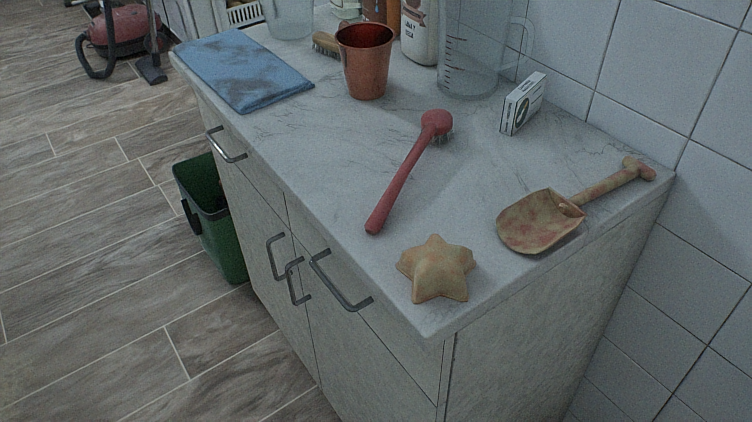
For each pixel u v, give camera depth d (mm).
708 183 709
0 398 1442
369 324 785
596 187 691
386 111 866
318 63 989
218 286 1702
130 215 1954
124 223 1925
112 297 1681
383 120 847
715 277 759
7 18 3269
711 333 805
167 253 1812
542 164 757
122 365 1505
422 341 565
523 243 640
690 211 749
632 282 894
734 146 661
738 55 614
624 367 999
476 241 652
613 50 744
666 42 678
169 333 1578
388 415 907
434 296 591
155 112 2454
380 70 853
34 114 2469
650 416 996
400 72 956
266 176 920
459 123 836
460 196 712
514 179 734
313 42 1016
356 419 1133
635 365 972
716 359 817
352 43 892
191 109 2466
